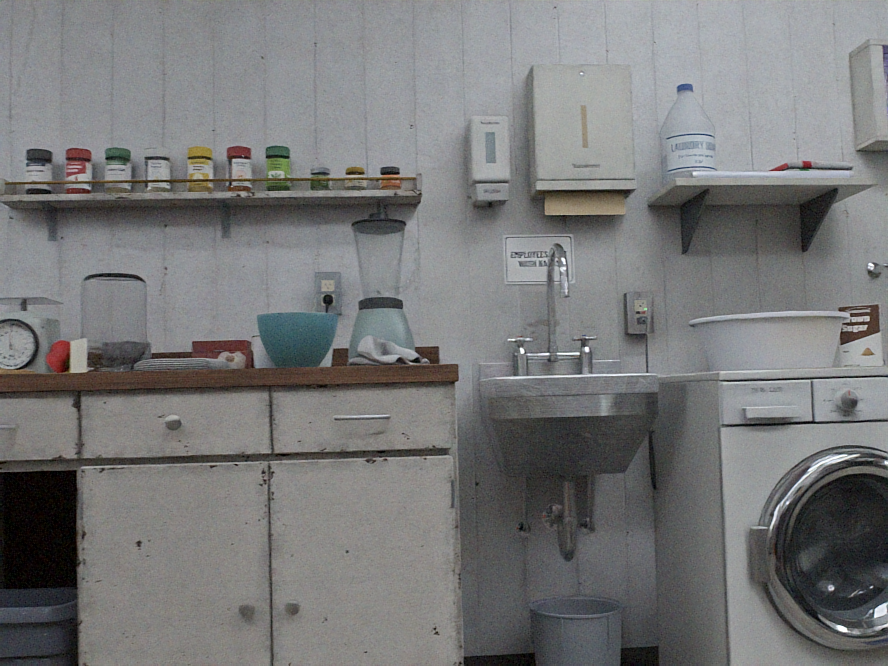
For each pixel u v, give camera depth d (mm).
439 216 2641
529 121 2640
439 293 2625
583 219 2674
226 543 1960
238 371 1974
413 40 2674
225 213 2587
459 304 2627
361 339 2267
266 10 2645
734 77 2742
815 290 2714
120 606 1933
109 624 1929
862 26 2788
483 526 2587
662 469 2533
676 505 2419
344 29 2659
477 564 2580
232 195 2494
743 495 2090
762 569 2051
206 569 1953
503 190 2557
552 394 2264
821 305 2712
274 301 2587
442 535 1998
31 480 2480
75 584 2469
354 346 2269
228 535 1962
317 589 1968
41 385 1939
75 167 2481
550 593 2588
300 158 2621
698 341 2675
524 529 2532
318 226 2612
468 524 2584
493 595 2575
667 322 2671
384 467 1998
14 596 2186
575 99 2582
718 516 2121
